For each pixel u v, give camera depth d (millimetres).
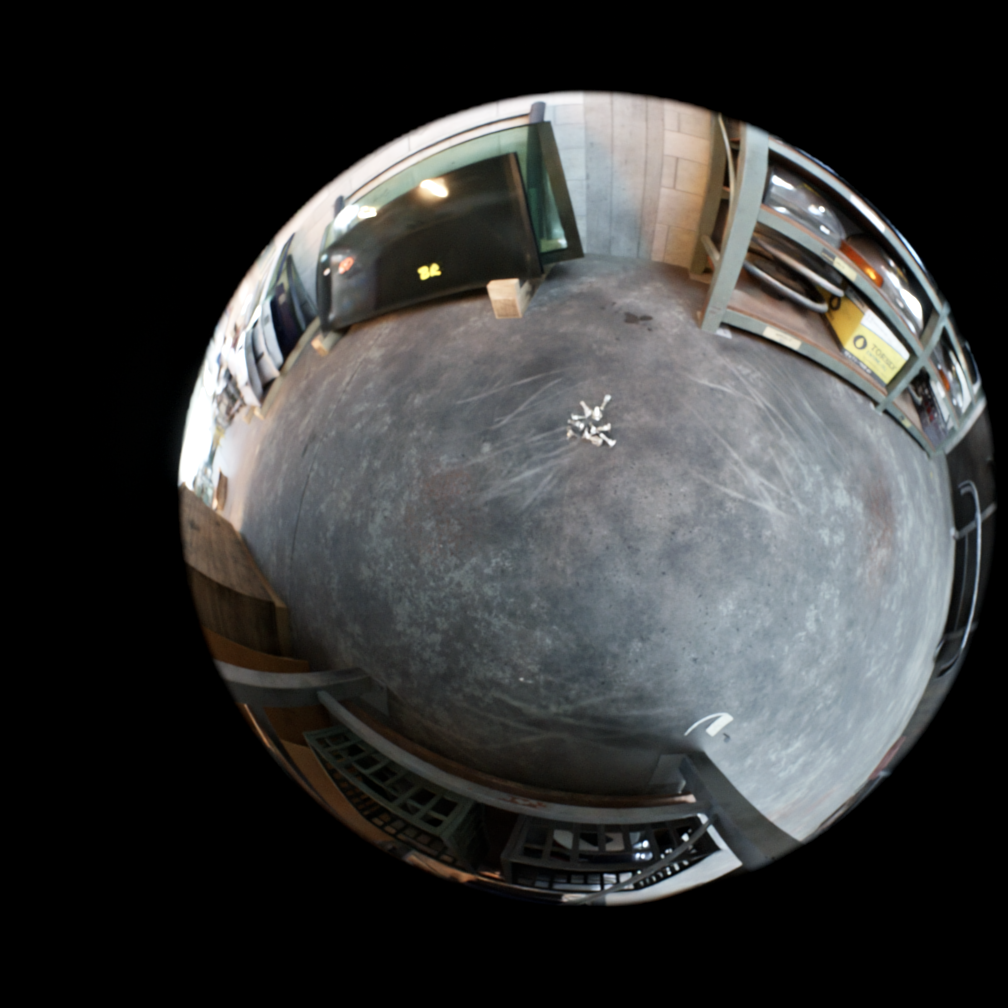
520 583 501
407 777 192
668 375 634
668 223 629
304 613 448
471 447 581
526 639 471
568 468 564
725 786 224
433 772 209
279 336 543
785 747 350
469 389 628
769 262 633
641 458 570
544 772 376
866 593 462
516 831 146
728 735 392
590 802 263
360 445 594
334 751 115
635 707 429
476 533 527
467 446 582
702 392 621
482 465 568
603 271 790
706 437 585
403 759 204
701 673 445
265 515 533
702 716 414
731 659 450
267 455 619
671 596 492
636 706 429
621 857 127
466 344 679
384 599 483
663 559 512
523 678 448
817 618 460
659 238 713
